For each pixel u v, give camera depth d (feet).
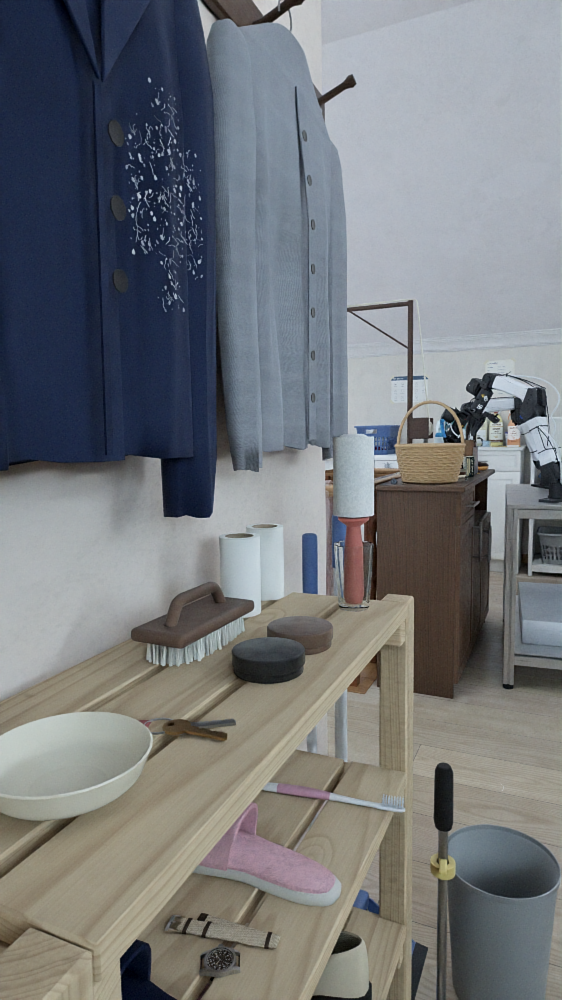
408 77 9.214
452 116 9.724
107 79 1.739
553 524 15.496
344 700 3.677
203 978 1.820
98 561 2.293
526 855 3.916
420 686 8.081
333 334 3.677
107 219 1.766
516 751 6.610
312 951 1.876
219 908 2.052
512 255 12.518
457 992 3.747
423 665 8.035
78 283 1.670
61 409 1.650
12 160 1.533
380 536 8.090
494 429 15.439
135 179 1.810
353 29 8.607
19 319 1.570
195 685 1.898
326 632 2.160
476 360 15.835
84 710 1.762
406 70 9.114
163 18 2.000
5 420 1.509
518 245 12.222
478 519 9.773
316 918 2.003
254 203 2.642
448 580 7.787
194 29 2.177
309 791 2.653
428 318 15.057
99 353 1.751
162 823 1.227
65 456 1.671
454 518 7.676
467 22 8.340
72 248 1.645
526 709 7.593
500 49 8.619
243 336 2.623
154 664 2.077
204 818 1.241
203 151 2.197
